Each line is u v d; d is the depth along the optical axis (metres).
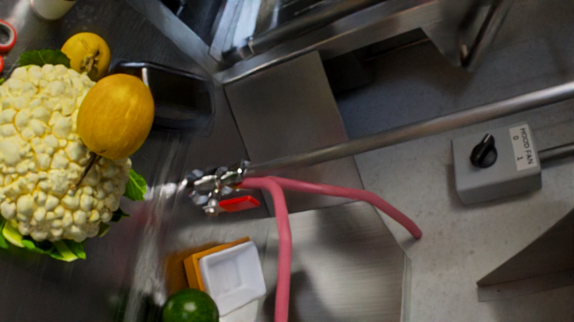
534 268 0.408
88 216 0.336
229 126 0.690
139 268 0.480
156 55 0.582
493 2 0.426
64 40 0.449
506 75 0.613
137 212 0.499
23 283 0.347
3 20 0.375
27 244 0.307
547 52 0.575
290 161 0.493
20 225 0.301
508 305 0.444
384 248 0.564
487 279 0.453
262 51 0.722
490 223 0.519
